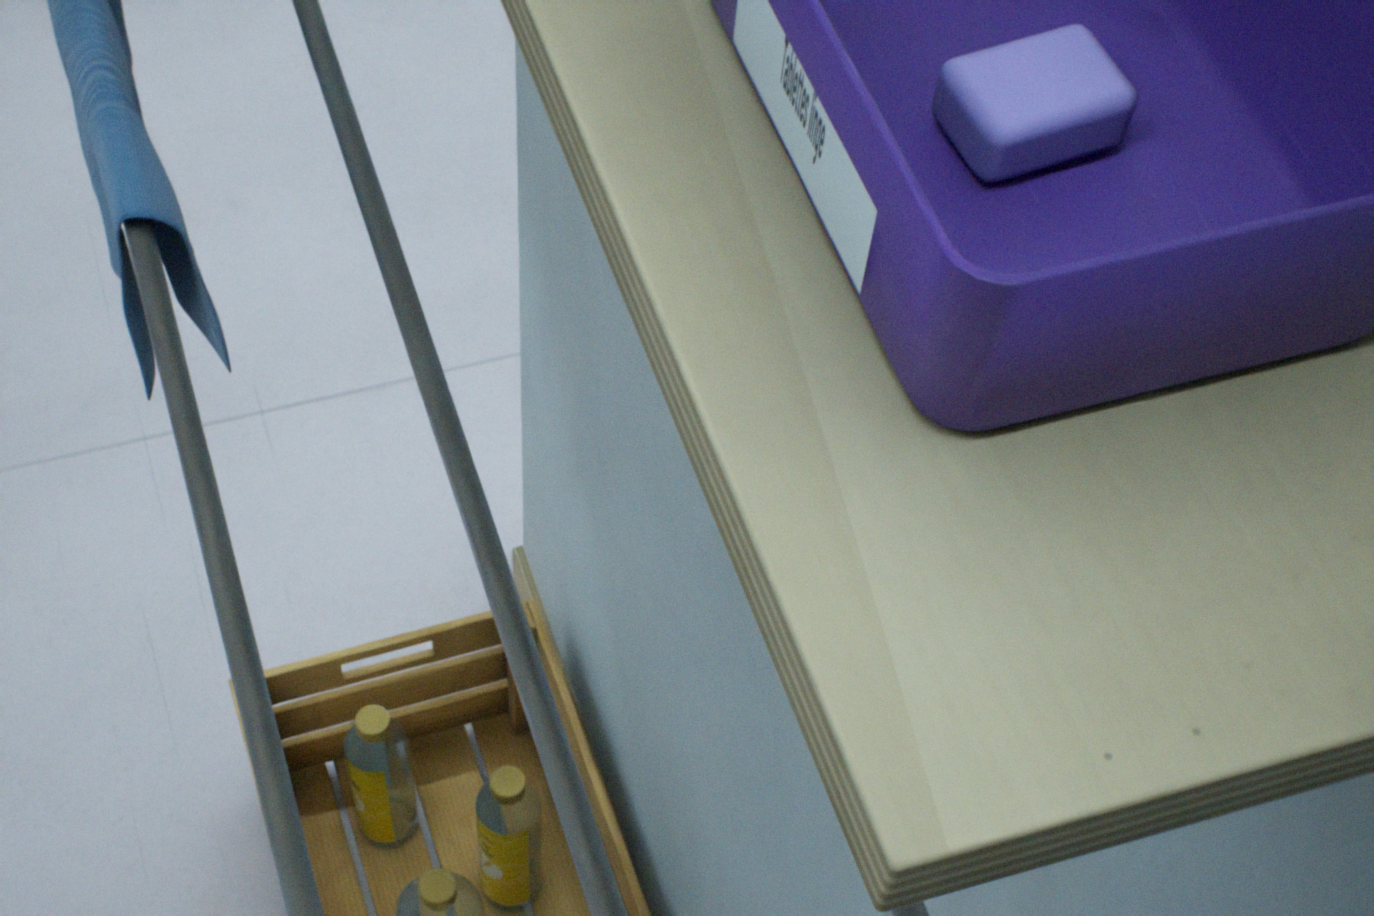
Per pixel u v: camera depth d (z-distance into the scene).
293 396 2.171
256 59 2.464
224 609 0.697
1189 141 0.399
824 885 1.126
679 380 0.373
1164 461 0.359
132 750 1.928
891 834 0.317
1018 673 0.334
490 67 2.461
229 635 0.691
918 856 0.315
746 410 0.364
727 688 1.244
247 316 2.234
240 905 1.840
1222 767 0.324
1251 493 0.355
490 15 2.513
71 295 2.247
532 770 1.908
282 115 2.410
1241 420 0.364
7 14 2.503
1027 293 0.319
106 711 1.951
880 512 0.352
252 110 2.414
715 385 0.367
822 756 0.339
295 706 1.797
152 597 2.025
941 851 0.316
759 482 0.355
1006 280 0.316
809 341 0.373
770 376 0.368
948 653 0.336
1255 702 0.331
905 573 0.345
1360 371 0.371
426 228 2.311
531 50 0.432
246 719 0.674
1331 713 0.330
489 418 2.158
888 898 0.325
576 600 1.733
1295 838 0.577
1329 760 0.332
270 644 1.996
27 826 1.882
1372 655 0.337
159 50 2.470
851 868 1.061
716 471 0.362
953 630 0.338
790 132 0.383
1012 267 0.380
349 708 1.828
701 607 1.260
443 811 1.882
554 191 1.395
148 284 0.779
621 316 1.282
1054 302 0.324
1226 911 0.632
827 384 0.368
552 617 1.895
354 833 1.869
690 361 0.370
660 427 1.250
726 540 0.368
